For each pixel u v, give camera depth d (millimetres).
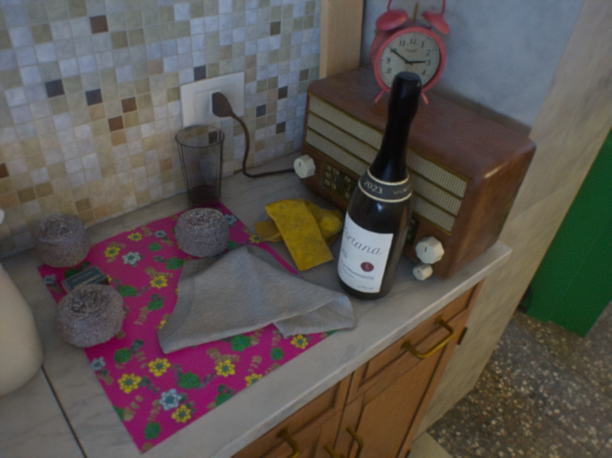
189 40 751
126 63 707
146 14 687
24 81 632
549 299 1865
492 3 747
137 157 805
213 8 747
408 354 838
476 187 644
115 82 712
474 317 1173
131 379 602
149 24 697
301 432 714
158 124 796
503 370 1748
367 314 713
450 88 860
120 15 665
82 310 601
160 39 721
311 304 700
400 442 1197
